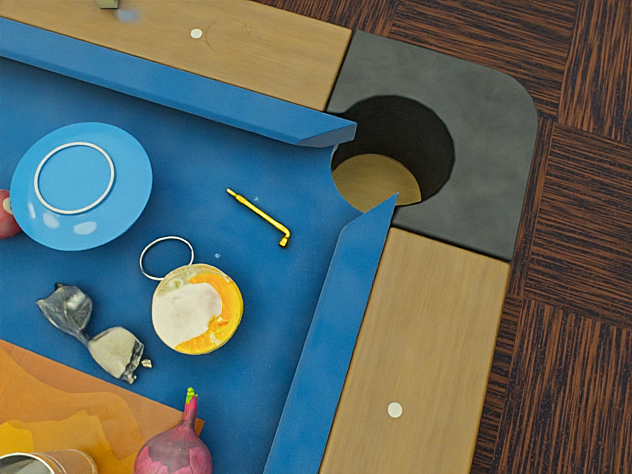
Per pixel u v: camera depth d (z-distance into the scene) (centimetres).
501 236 49.9
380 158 69.6
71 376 48.4
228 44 56.4
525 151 53.1
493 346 46.6
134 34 56.4
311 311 51.3
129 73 54.8
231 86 54.7
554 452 118.6
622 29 159.9
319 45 56.8
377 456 43.2
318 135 53.3
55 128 57.0
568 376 124.4
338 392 44.9
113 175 47.2
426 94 54.9
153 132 57.3
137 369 48.9
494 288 48.3
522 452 118.4
